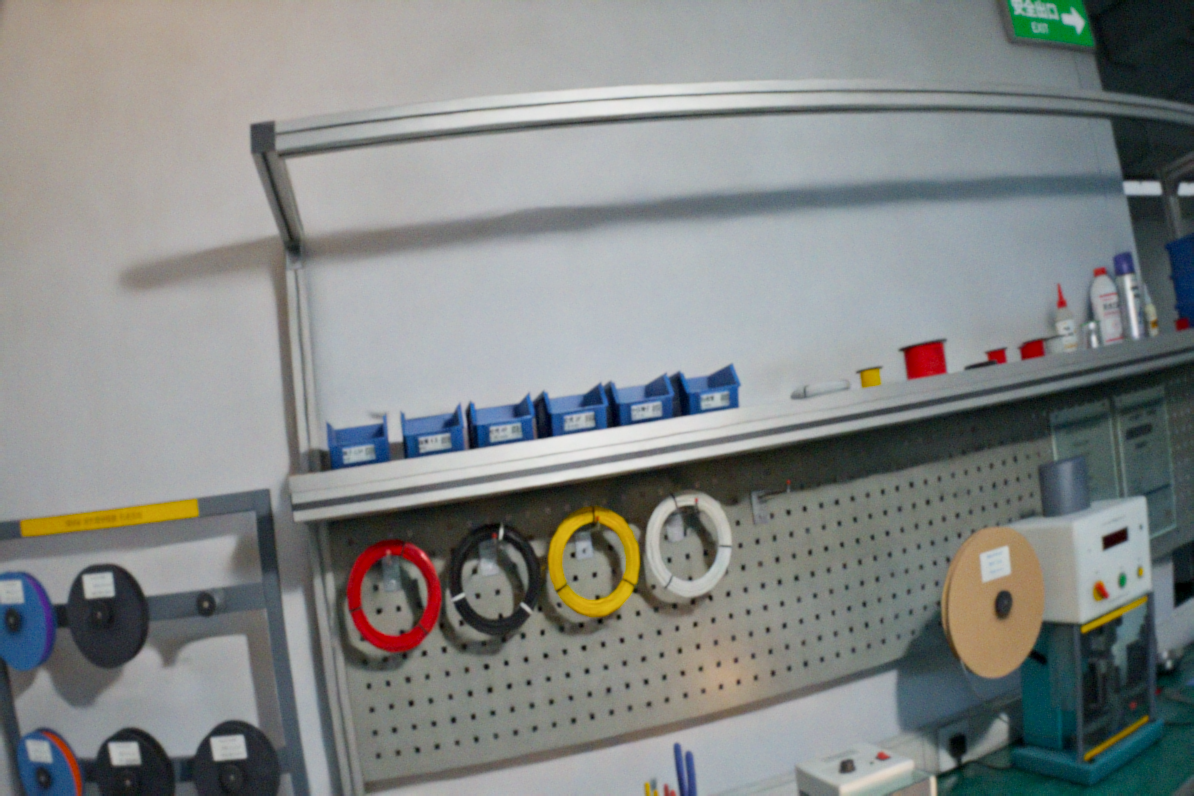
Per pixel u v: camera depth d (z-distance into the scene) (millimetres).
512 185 1893
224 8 1796
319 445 1690
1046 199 2211
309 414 1691
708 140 2003
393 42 1871
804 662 1914
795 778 1785
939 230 2115
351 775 1638
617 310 1911
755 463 1878
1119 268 2089
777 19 2083
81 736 1554
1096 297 2054
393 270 1818
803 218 2033
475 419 1564
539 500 1772
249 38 1802
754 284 1987
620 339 1906
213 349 1718
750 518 1862
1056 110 1626
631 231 1938
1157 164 5302
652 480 1826
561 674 1741
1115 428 2116
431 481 1493
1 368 1598
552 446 1544
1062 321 2000
